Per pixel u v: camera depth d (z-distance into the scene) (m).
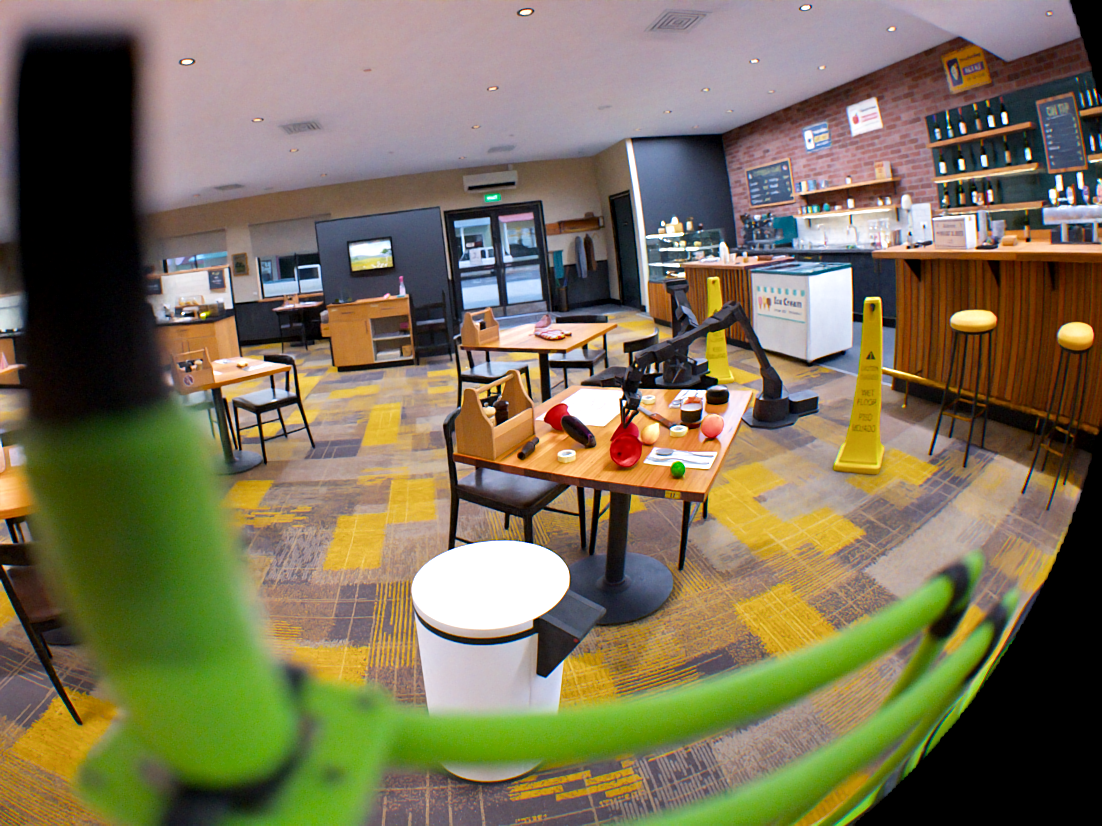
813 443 2.191
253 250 10.174
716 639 1.120
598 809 0.604
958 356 1.645
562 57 4.147
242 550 2.316
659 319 6.719
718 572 1.483
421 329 6.553
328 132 6.068
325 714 0.082
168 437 0.060
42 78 0.053
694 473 1.130
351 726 0.078
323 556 2.239
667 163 7.985
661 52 3.984
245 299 10.235
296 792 0.057
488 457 1.544
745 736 0.645
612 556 1.596
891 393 2.304
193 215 10.279
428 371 6.209
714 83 4.882
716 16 3.105
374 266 7.150
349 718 0.081
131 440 0.056
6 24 1.570
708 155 7.927
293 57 3.650
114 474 0.053
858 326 4.096
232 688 0.057
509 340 3.567
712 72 4.491
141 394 0.060
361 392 5.554
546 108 5.897
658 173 8.000
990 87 1.872
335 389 5.817
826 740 0.432
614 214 9.159
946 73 2.518
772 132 6.333
